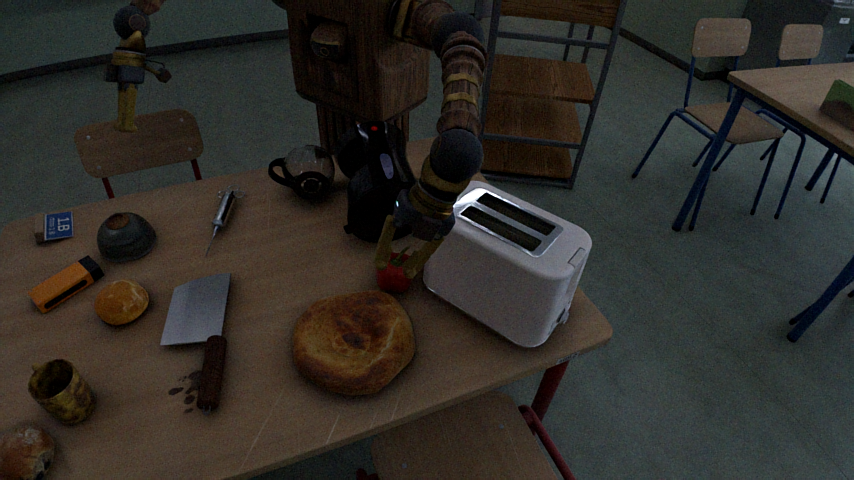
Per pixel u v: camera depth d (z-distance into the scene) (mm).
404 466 950
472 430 1017
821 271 1998
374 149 1076
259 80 3103
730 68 3457
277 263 1002
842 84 1407
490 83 2036
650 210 2259
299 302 927
